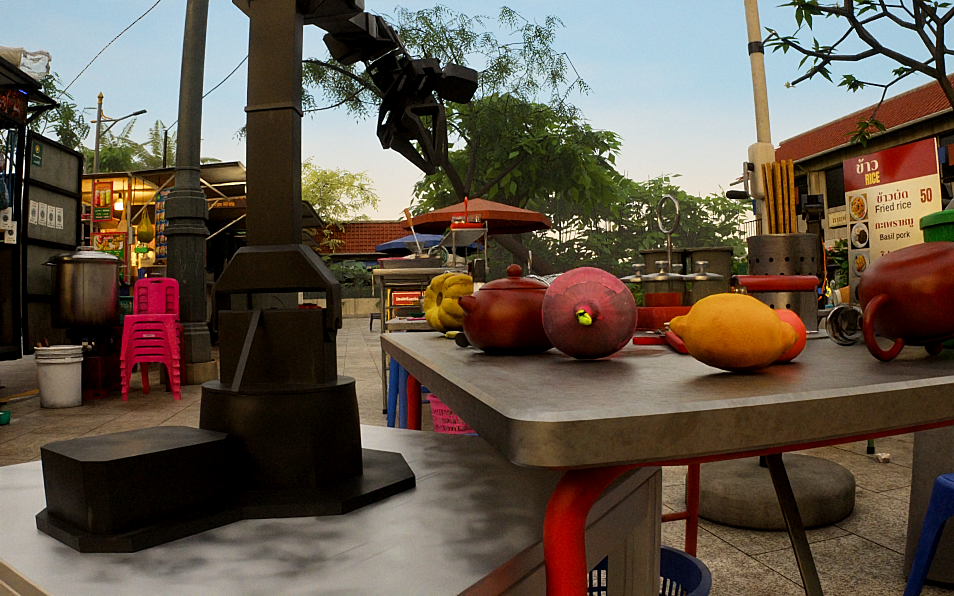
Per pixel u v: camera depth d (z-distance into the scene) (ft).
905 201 2.218
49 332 13.414
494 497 1.574
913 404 1.043
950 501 2.639
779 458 1.864
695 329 1.283
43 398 11.562
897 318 1.366
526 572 1.213
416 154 2.700
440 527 1.356
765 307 1.265
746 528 5.039
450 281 3.147
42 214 13.103
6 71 8.978
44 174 13.123
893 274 1.372
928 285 1.305
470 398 1.206
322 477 1.570
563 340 1.659
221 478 1.394
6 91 11.286
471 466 1.892
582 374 1.368
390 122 2.779
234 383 1.541
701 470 5.708
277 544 1.237
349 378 1.795
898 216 2.256
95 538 1.123
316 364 1.664
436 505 1.514
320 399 1.587
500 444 0.988
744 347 1.238
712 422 0.951
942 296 1.291
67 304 12.548
